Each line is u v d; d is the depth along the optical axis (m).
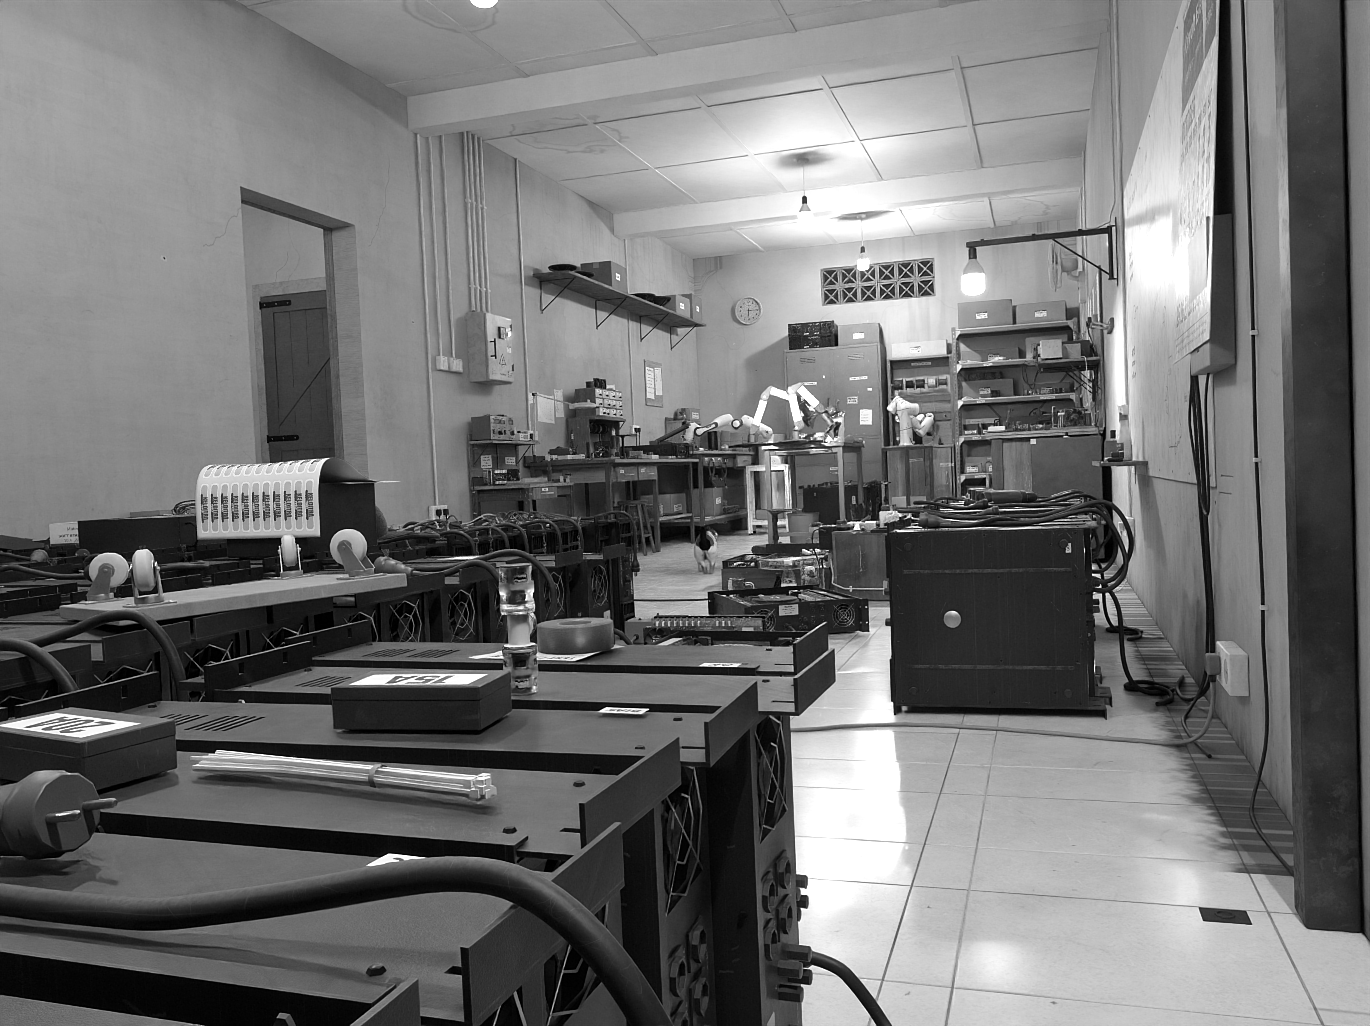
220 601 1.414
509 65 6.590
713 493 11.036
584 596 2.408
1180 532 3.384
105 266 4.742
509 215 8.397
